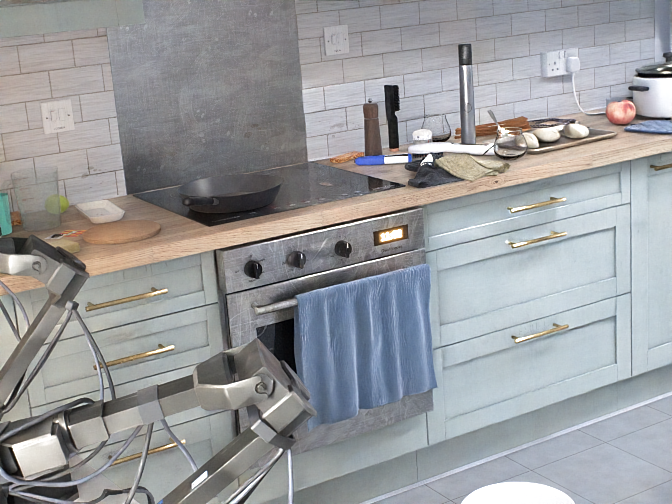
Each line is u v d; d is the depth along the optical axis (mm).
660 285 3663
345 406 2952
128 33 3176
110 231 2789
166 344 2791
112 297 2694
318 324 2871
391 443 3205
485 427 3466
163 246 2684
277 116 3468
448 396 3291
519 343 3384
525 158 3351
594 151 3377
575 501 3213
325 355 2892
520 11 3871
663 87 3745
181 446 1236
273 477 3021
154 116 3263
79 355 2679
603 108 4132
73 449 1145
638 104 3830
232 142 3406
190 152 3342
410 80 3693
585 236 3450
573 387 3537
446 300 3219
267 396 1128
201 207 2930
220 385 1124
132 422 1146
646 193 3538
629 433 3611
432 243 3144
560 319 3452
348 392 2946
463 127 3585
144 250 2661
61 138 3135
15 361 1510
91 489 1716
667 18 4243
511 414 3423
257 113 3431
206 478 1177
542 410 3577
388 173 3287
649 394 3821
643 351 3669
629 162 3474
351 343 2928
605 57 4110
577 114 4046
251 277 2797
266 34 3396
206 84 3327
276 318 2881
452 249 3185
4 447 1130
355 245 2962
